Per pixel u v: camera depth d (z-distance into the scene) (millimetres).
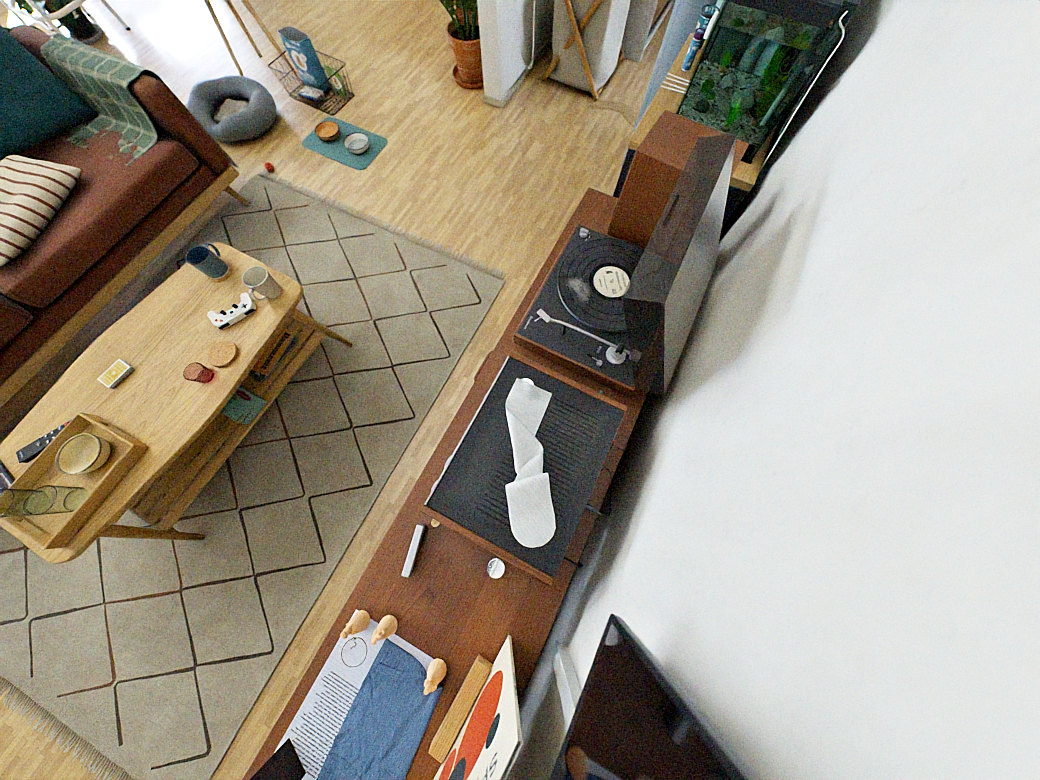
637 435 1061
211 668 1229
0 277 1261
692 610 424
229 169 1715
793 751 245
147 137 1478
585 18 1868
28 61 1334
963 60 421
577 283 919
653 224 948
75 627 1267
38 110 1373
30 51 1457
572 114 2152
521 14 1931
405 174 1987
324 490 1424
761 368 537
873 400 318
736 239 1029
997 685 172
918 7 602
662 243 983
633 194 906
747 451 469
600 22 1868
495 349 963
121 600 1295
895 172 446
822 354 416
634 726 289
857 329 379
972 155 341
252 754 1160
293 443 1485
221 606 1291
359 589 774
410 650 738
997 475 210
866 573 254
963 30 449
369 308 1698
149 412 1104
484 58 1961
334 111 2149
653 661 315
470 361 1618
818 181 662
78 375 1143
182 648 1248
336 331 1657
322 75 2117
